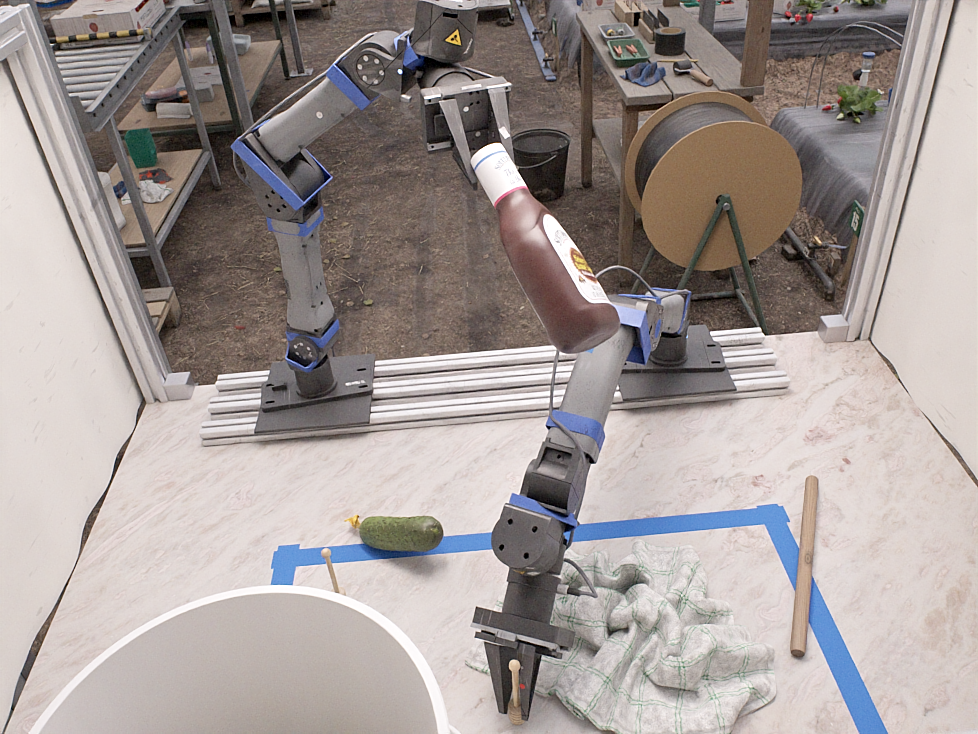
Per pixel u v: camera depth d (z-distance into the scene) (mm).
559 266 799
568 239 851
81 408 1226
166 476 1292
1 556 997
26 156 1133
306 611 654
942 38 1144
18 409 1068
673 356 1352
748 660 941
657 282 3196
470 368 1447
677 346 1341
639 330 1003
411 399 1392
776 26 5000
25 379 1089
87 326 1260
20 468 1044
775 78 4994
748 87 2664
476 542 1143
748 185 2478
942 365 1235
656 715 904
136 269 3559
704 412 1333
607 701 924
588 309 791
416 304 3181
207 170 4403
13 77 1114
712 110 2533
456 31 917
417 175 4166
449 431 1335
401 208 3870
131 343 1370
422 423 1342
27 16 1076
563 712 932
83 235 1244
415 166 4257
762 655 946
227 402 1394
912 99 1196
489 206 3827
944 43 1162
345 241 3638
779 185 2484
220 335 3093
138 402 1439
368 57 955
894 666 950
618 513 1170
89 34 3361
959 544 1085
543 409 1346
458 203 3873
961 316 1178
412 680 612
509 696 924
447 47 927
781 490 1184
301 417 1331
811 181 3415
